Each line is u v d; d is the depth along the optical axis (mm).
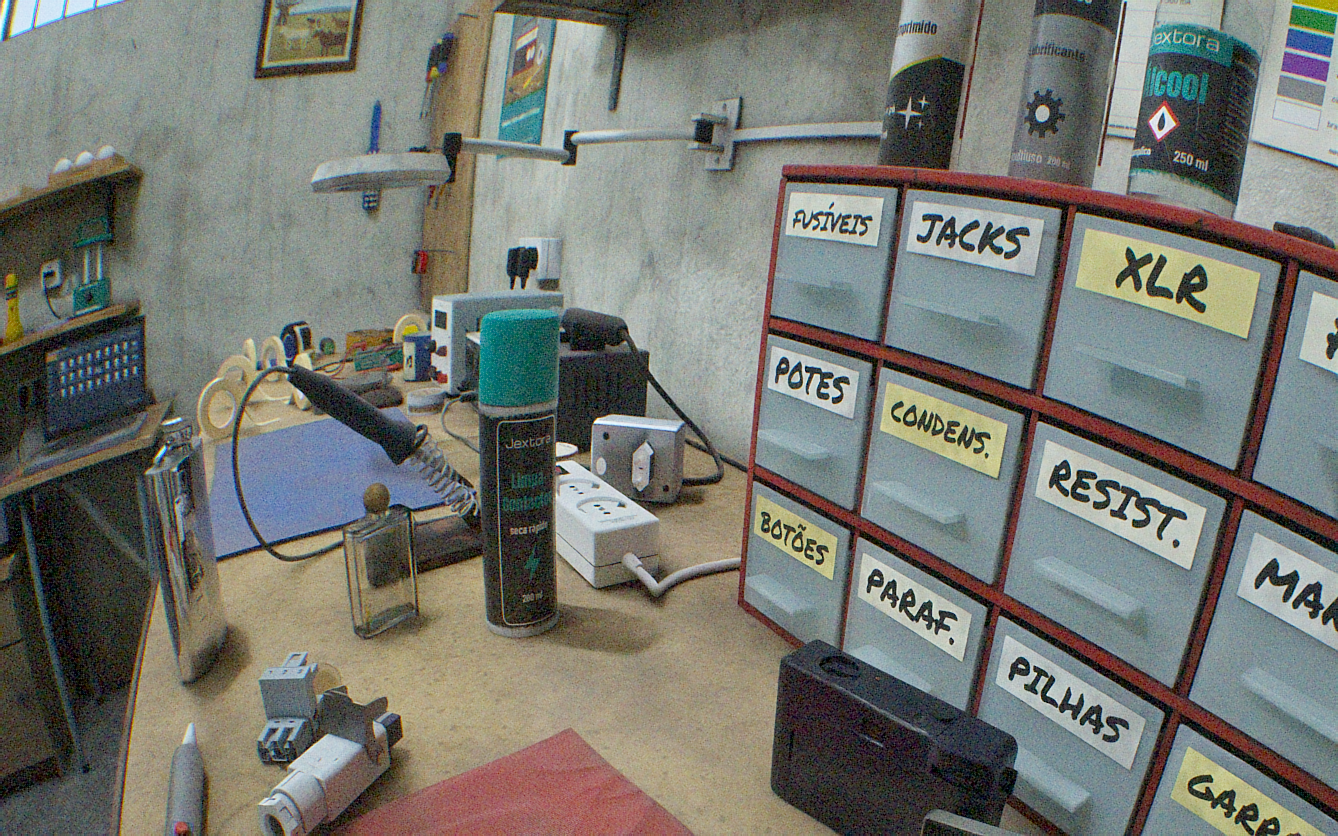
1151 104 281
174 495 292
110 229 978
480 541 535
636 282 951
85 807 1084
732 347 828
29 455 924
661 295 912
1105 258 286
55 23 505
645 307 946
